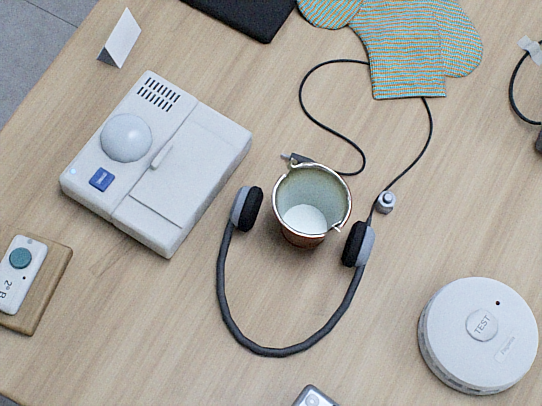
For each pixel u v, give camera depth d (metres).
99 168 0.874
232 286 0.883
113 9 0.994
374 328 0.877
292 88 0.971
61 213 0.900
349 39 0.999
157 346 0.856
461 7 1.025
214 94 0.962
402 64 0.985
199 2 0.988
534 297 0.900
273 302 0.880
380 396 0.852
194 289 0.880
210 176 0.883
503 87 0.989
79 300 0.868
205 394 0.842
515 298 0.862
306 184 0.887
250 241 0.902
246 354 0.859
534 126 0.973
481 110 0.976
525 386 0.866
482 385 0.832
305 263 0.897
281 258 0.898
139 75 0.965
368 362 0.864
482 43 1.008
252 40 0.991
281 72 0.978
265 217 0.913
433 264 0.906
